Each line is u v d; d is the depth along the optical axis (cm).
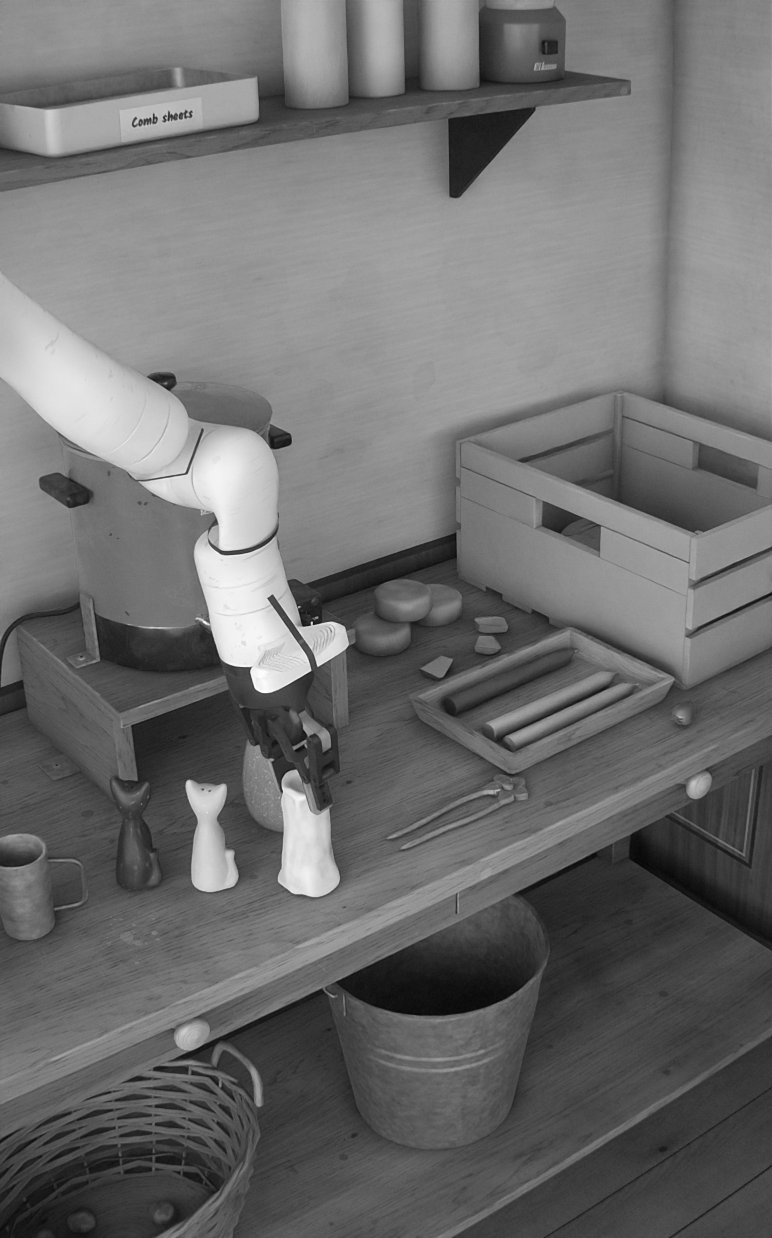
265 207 173.7
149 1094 182.5
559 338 208.3
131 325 168.9
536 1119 193.5
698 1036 206.1
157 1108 183.3
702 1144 213.5
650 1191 206.0
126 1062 136.0
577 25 191.1
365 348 189.3
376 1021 177.4
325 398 188.4
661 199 210.8
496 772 162.0
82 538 154.0
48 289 161.2
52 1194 179.6
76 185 158.8
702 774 168.7
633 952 223.0
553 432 204.8
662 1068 200.9
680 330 217.8
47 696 165.8
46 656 162.3
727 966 219.0
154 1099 183.1
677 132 206.6
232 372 179.0
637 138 204.1
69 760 165.5
